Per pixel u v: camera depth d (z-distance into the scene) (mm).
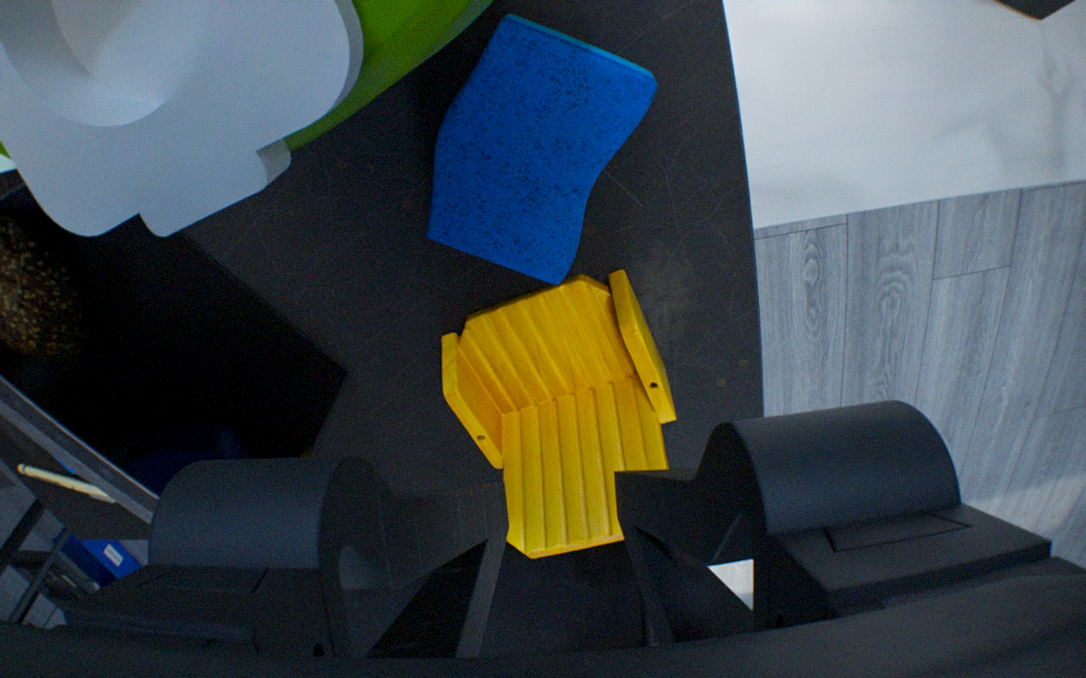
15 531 1568
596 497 284
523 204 244
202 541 51
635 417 301
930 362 1170
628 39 223
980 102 327
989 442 1298
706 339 308
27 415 194
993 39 300
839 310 1118
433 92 243
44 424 196
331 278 305
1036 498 1418
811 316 1134
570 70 209
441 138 229
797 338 1169
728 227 269
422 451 379
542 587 669
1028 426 1255
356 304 314
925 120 342
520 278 296
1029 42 294
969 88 323
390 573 63
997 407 1227
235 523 51
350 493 57
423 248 291
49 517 1973
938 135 346
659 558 95
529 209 245
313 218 285
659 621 87
